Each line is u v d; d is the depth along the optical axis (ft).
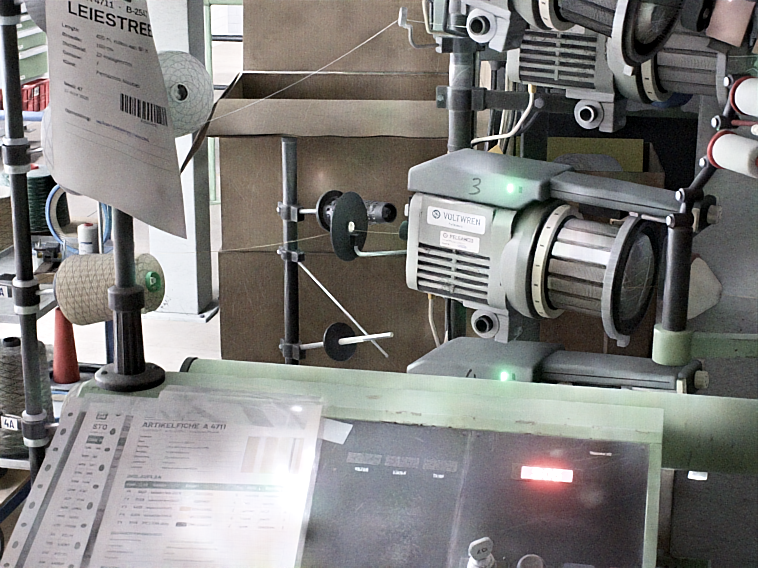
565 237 6.643
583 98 6.885
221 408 5.256
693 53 6.446
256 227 10.288
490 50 8.004
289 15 11.353
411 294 10.381
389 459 5.028
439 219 6.839
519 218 6.721
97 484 5.045
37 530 4.934
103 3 4.986
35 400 8.434
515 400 5.294
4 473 11.379
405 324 10.450
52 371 10.855
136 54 5.041
